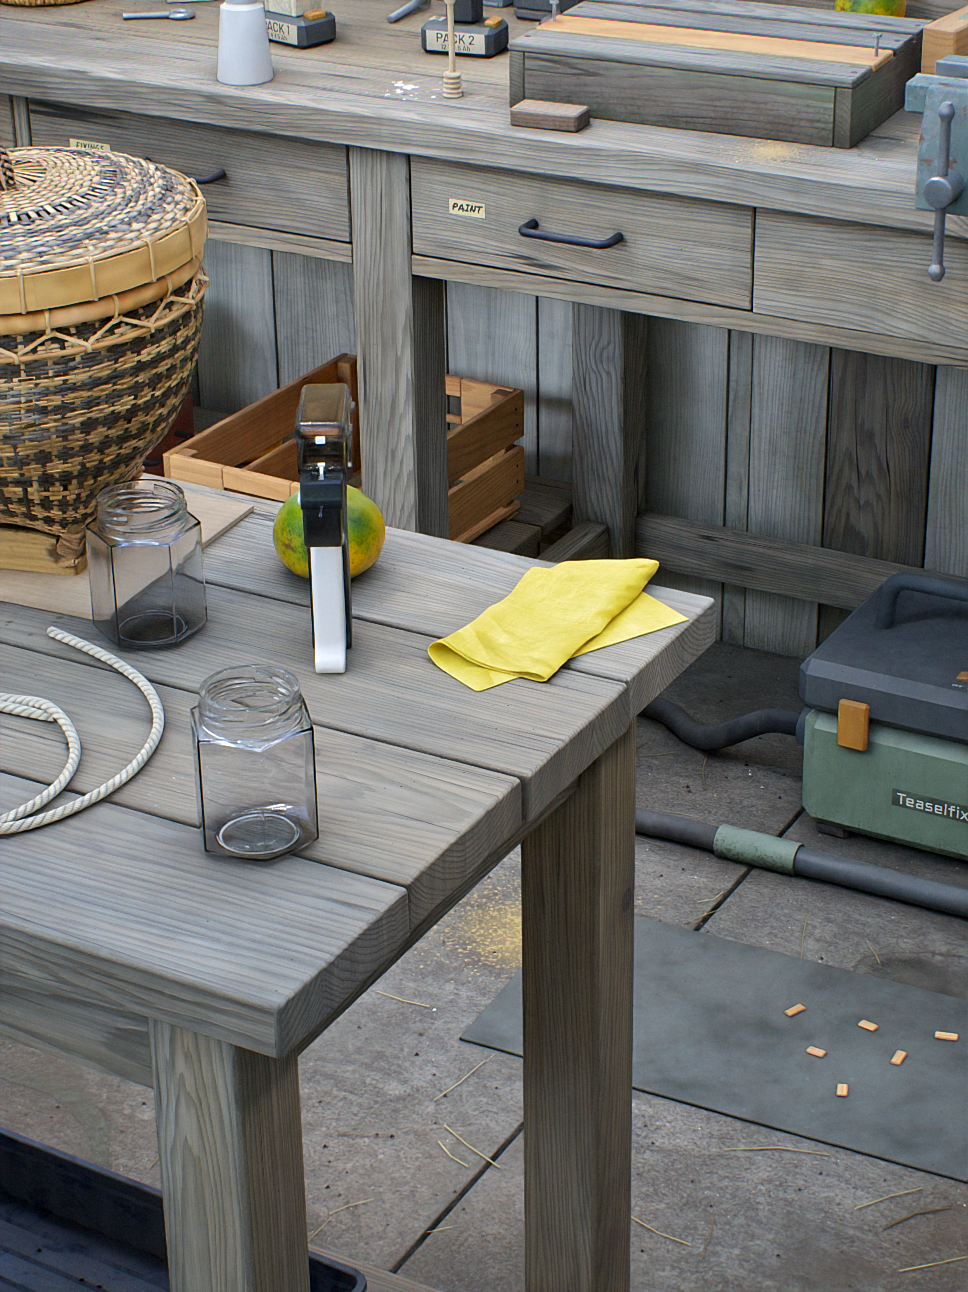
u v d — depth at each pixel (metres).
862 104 2.789
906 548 3.559
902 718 3.154
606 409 3.575
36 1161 2.324
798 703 3.598
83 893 1.619
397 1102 2.837
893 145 2.793
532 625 1.916
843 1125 2.785
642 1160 2.745
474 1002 2.996
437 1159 2.751
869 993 2.994
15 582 1.987
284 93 2.995
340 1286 2.177
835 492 3.577
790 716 3.329
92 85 3.088
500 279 2.951
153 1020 1.606
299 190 3.032
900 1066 2.874
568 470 3.767
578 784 1.969
